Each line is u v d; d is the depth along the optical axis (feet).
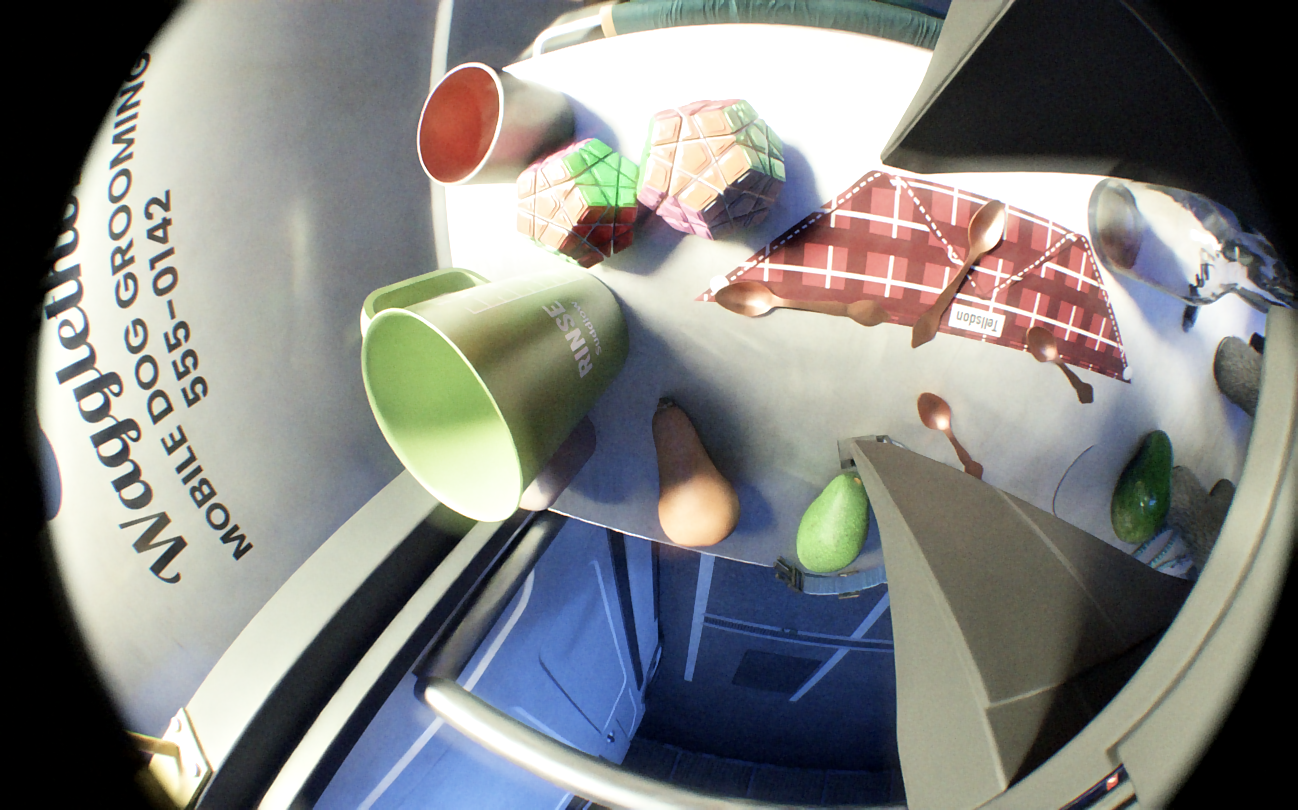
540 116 0.541
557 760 0.624
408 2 0.645
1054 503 0.705
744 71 0.522
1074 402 0.573
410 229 1.322
